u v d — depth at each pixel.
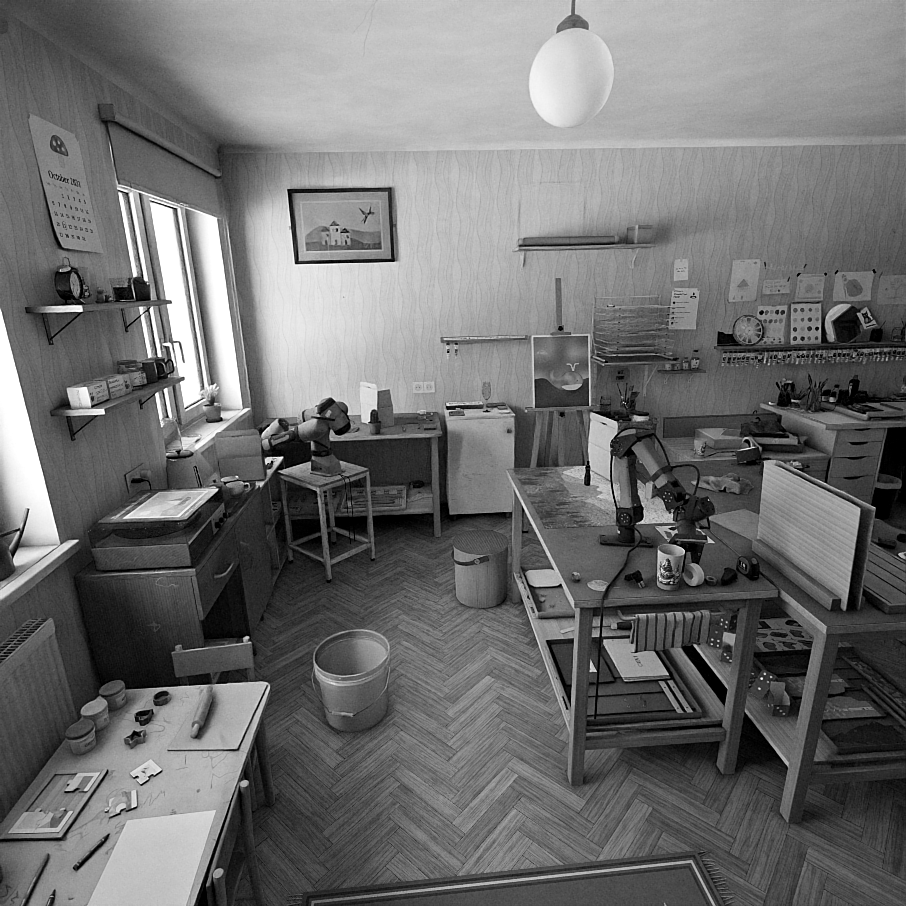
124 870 1.268
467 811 1.904
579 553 2.033
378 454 4.430
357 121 3.256
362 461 4.439
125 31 2.053
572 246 3.827
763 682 2.110
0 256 1.718
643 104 3.077
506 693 2.445
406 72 2.522
